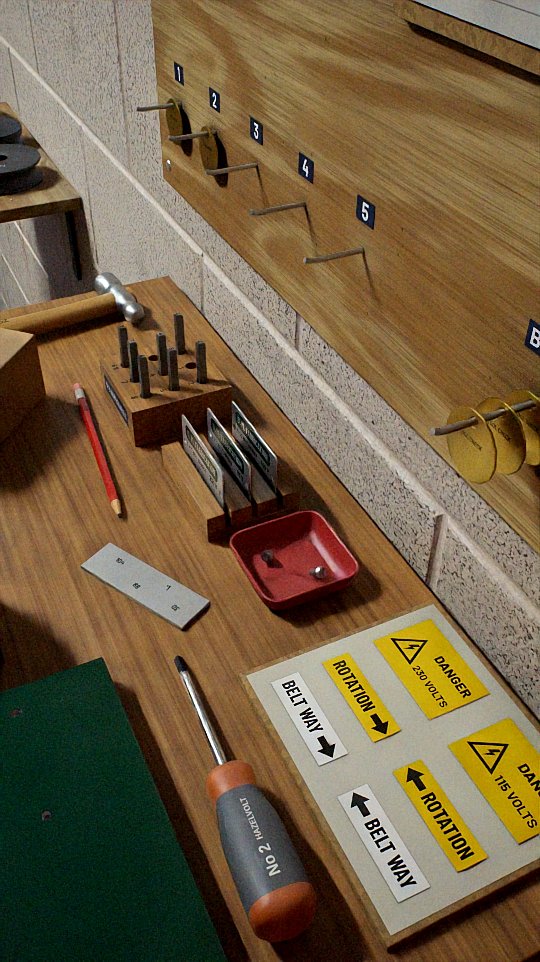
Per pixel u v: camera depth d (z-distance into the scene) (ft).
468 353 1.486
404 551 2.022
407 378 1.693
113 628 1.805
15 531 2.024
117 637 1.787
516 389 1.344
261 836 1.359
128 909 1.309
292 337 2.271
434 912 1.351
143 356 2.174
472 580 1.780
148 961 1.254
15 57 4.484
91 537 2.010
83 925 1.291
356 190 1.672
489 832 1.450
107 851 1.377
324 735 1.588
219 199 2.326
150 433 2.258
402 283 1.615
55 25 3.577
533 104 1.187
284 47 1.774
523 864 1.409
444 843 1.434
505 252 1.325
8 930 1.285
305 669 1.702
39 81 4.141
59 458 2.230
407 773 1.530
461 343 1.496
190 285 2.918
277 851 1.338
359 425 2.068
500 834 1.448
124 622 1.818
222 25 2.012
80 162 3.838
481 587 1.755
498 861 1.413
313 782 1.518
